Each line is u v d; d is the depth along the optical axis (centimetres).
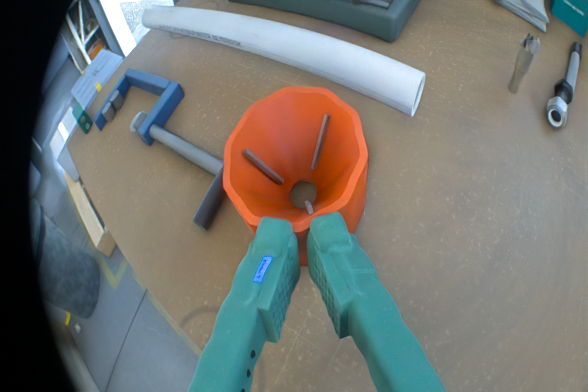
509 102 23.0
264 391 14.6
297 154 18.8
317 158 18.2
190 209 19.8
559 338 14.3
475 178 19.9
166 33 31.5
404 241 18.2
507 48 26.6
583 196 18.7
